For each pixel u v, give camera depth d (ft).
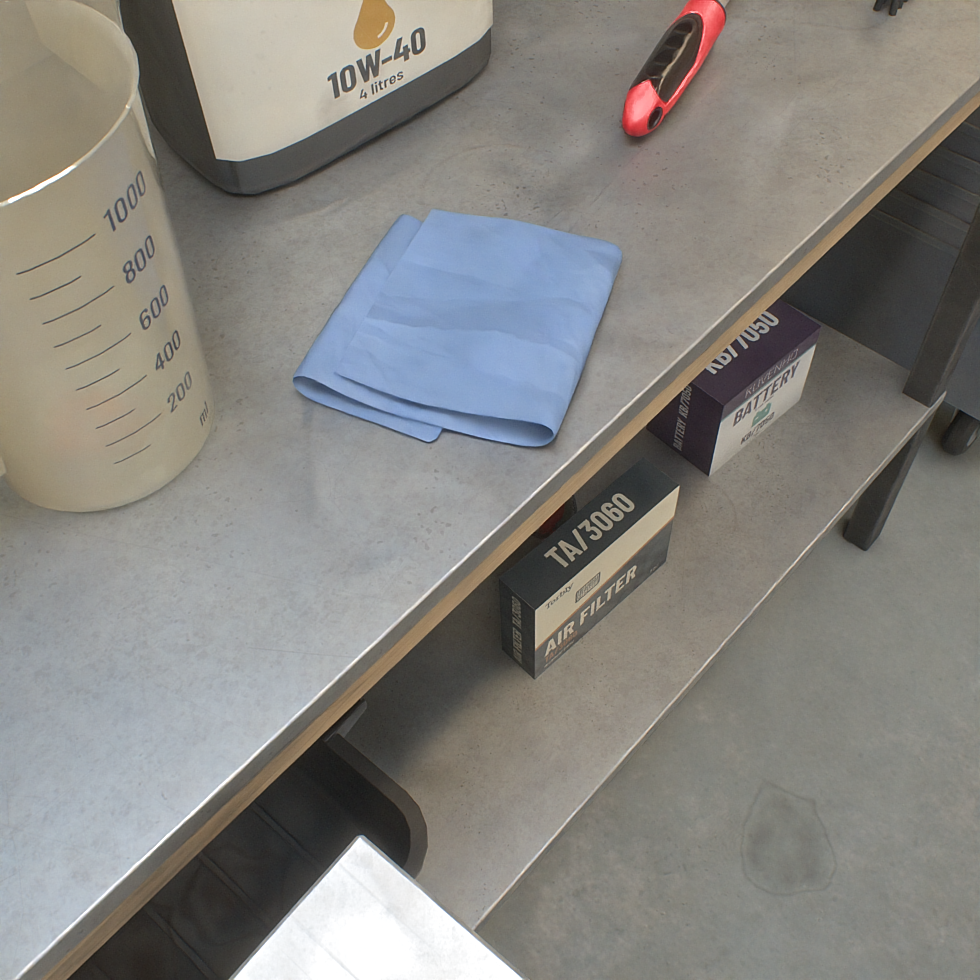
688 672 3.555
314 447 1.628
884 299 4.689
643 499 3.407
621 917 4.079
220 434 1.648
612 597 3.617
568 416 1.644
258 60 1.742
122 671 1.430
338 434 1.640
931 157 4.113
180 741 1.372
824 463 4.006
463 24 1.986
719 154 1.973
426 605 1.493
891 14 2.190
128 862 1.288
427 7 1.900
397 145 2.020
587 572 3.315
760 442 4.071
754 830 4.244
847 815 4.265
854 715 4.497
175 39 1.712
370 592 1.484
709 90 2.080
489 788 3.359
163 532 1.551
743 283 1.788
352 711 3.160
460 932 1.167
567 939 4.042
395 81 1.953
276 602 1.480
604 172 1.957
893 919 4.041
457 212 1.910
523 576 3.265
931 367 4.004
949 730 4.446
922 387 4.093
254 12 1.683
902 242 4.443
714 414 3.739
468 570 1.535
